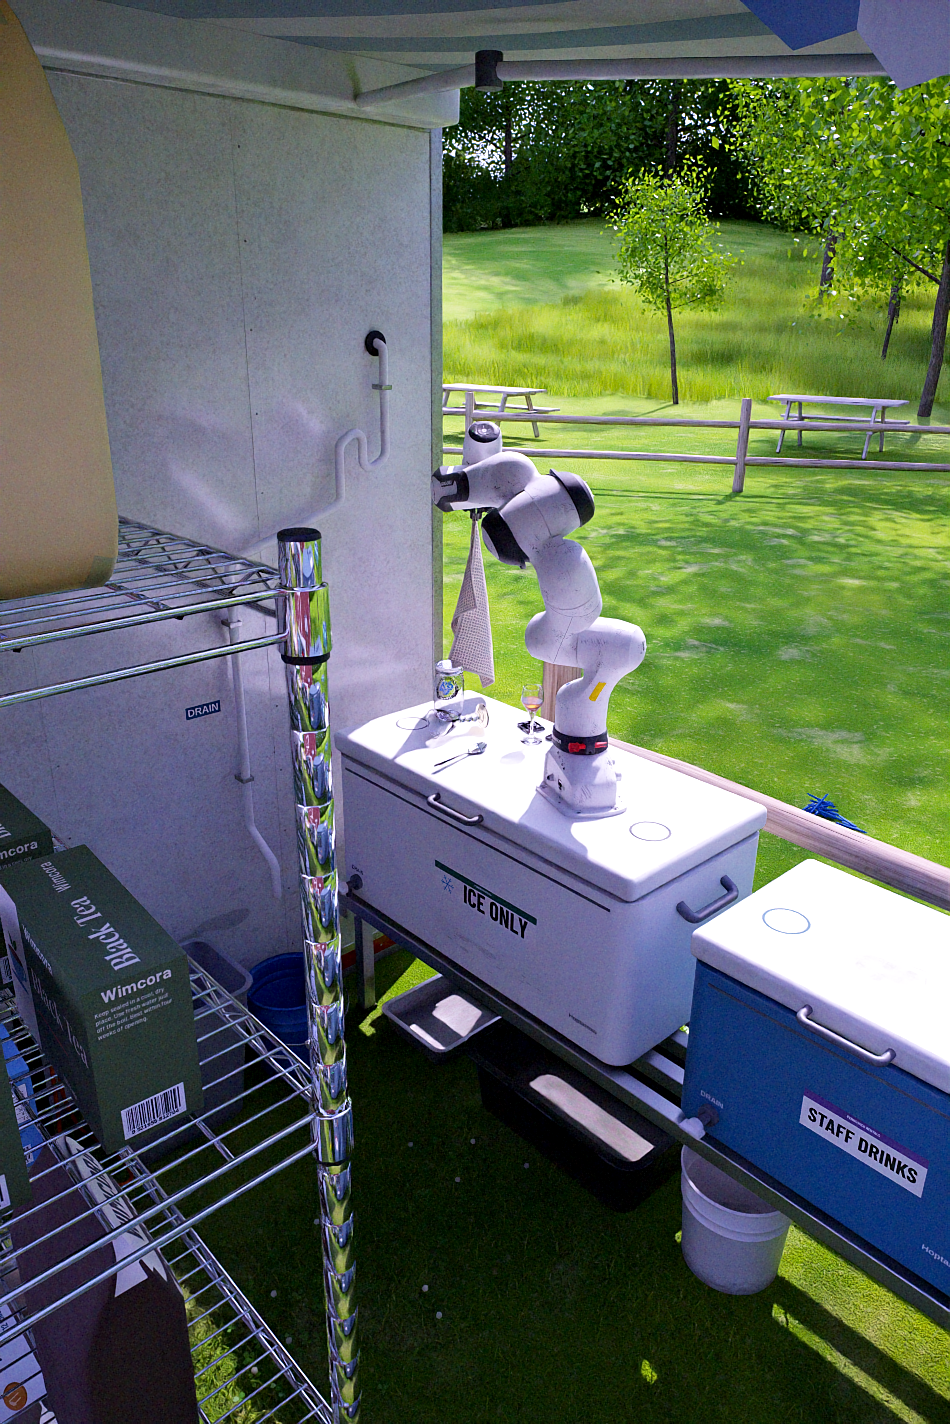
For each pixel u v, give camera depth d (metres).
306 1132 2.411
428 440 2.625
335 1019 0.683
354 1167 2.315
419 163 2.375
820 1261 2.099
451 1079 2.584
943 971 1.671
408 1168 2.314
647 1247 2.125
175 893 2.482
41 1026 0.748
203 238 2.077
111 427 2.056
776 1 0.622
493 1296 2.015
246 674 2.444
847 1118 1.622
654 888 1.912
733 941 1.744
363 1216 2.190
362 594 2.618
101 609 0.527
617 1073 2.034
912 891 2.102
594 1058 2.074
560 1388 1.843
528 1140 2.376
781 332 26.978
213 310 2.134
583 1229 2.165
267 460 2.321
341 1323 0.787
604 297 34.712
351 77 2.082
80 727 2.192
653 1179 2.220
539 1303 2.002
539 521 1.825
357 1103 2.502
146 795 2.350
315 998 0.673
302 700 0.593
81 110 1.857
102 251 1.950
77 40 1.724
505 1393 1.834
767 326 27.824
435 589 2.782
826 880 1.936
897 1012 1.571
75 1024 0.657
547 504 1.826
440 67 2.122
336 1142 0.715
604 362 23.922
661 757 2.595
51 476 0.505
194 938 2.498
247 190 2.110
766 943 1.739
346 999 2.879
